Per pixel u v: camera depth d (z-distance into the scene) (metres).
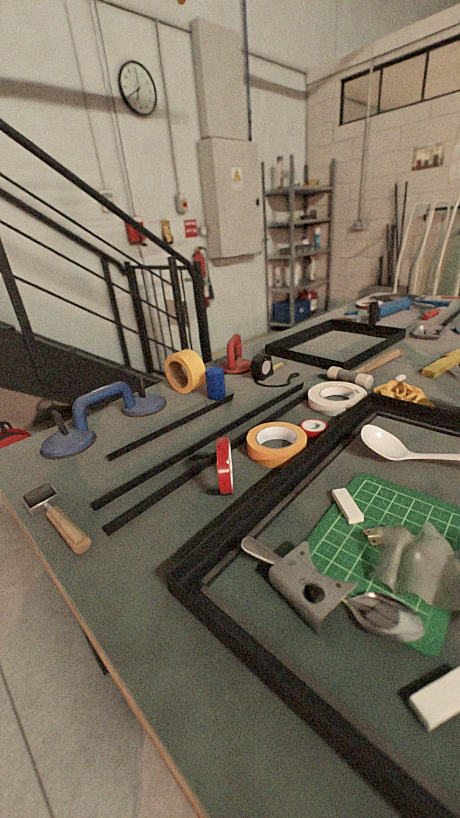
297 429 0.691
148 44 2.583
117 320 2.923
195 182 3.163
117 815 0.837
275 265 4.242
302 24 3.568
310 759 0.288
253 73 3.301
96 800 0.863
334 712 0.311
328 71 3.613
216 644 0.374
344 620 0.385
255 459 0.652
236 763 0.290
